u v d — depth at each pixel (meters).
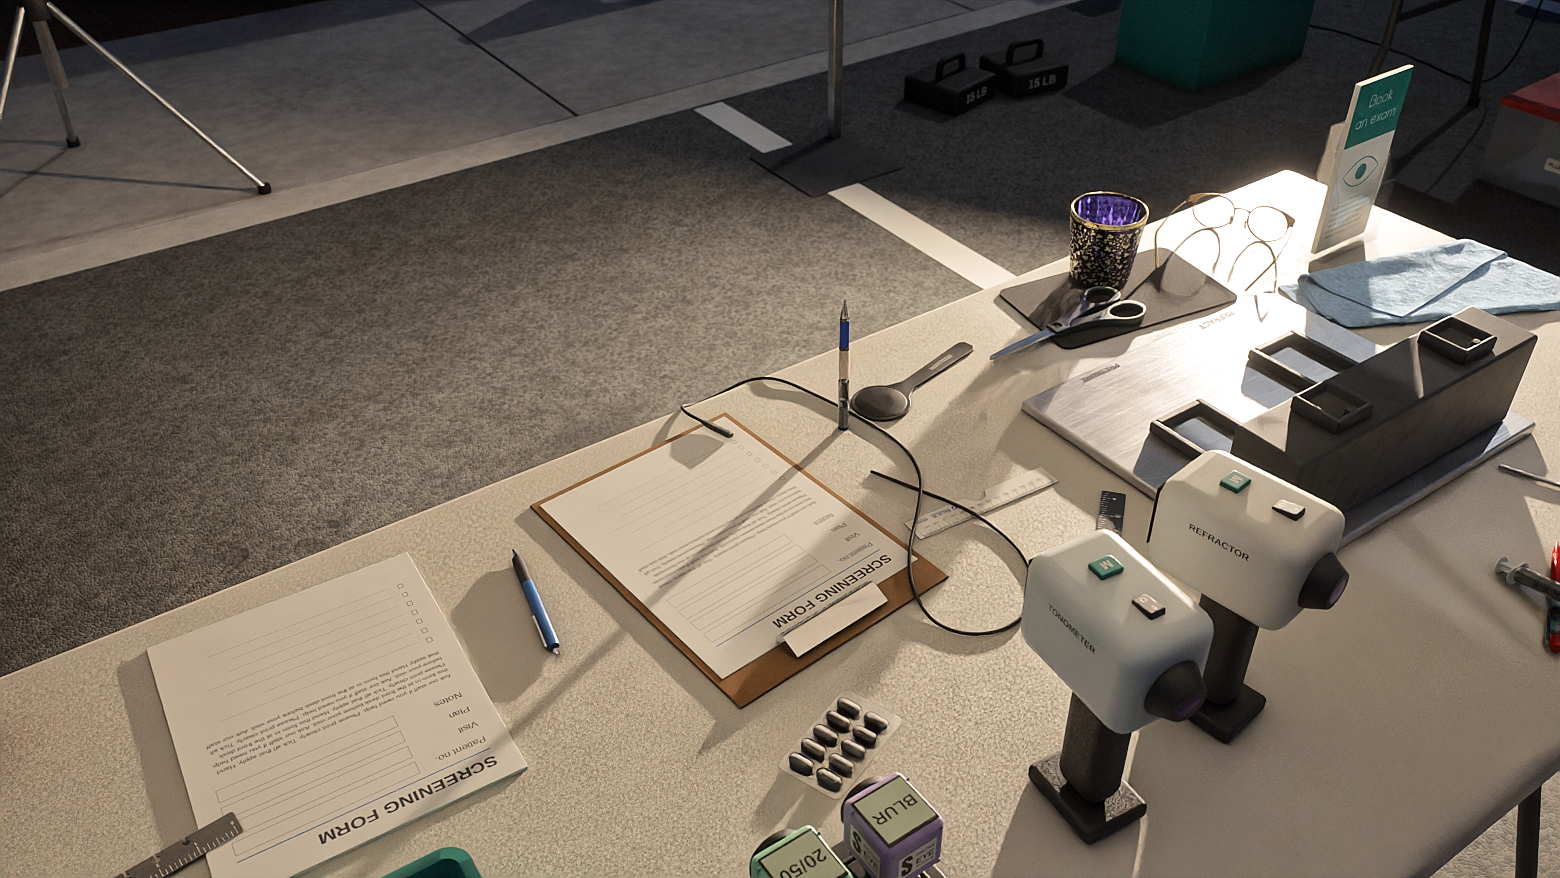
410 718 0.983
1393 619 1.061
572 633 1.057
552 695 1.004
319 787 0.933
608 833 0.901
